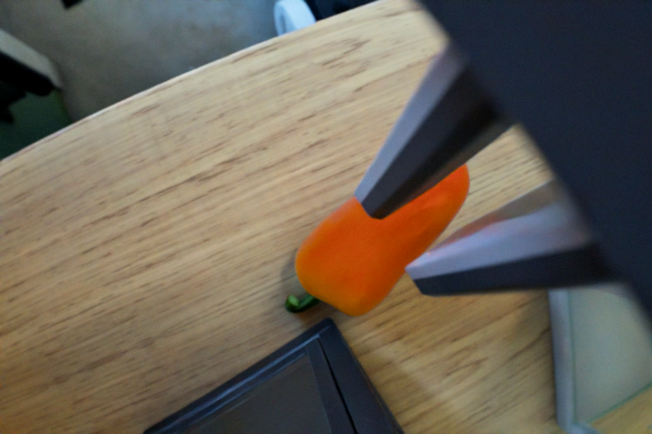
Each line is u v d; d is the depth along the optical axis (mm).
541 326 209
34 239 166
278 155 179
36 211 165
